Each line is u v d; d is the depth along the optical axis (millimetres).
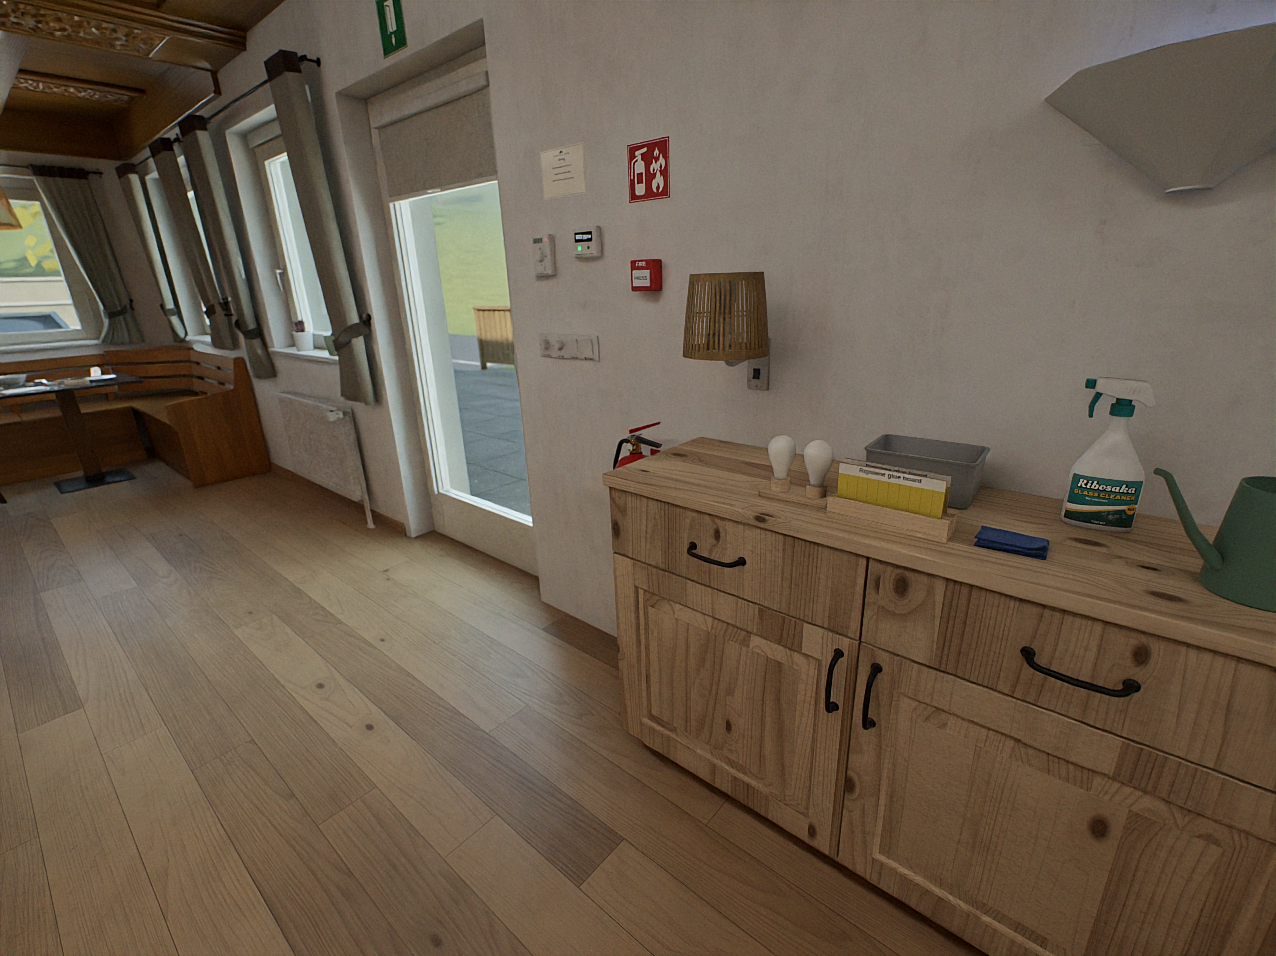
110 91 3956
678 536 1347
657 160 1599
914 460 1182
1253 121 836
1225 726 785
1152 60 830
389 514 3366
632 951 1221
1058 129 1050
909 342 1308
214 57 3073
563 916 1293
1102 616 835
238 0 2605
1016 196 1115
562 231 1901
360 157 2688
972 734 1022
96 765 1751
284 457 4302
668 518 1353
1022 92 1069
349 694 2020
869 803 1199
